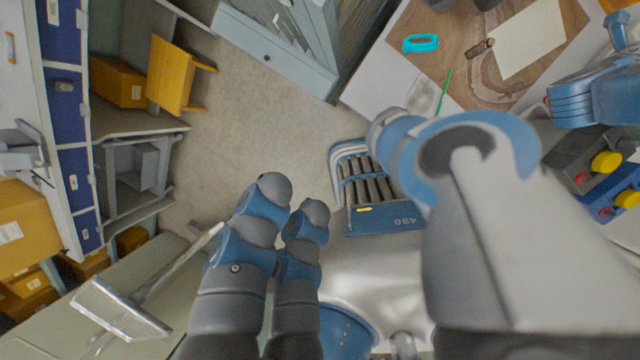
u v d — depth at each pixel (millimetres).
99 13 744
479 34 293
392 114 60
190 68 885
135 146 1060
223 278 53
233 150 1289
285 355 53
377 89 360
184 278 1491
